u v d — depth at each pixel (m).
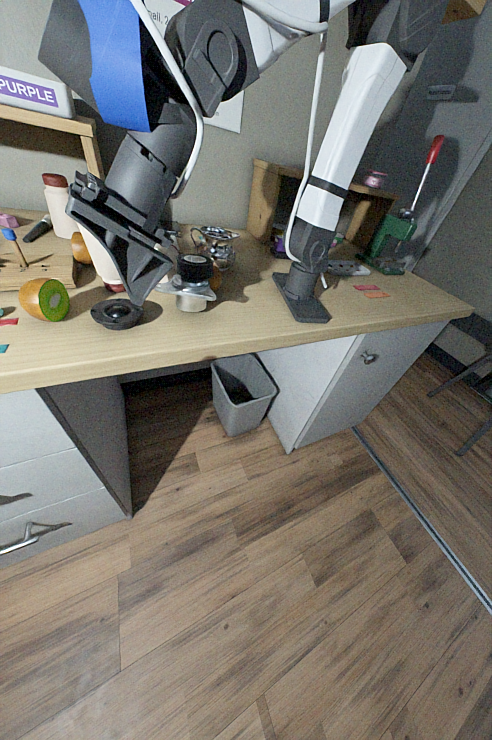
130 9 0.171
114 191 0.239
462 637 0.735
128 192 0.240
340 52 0.635
